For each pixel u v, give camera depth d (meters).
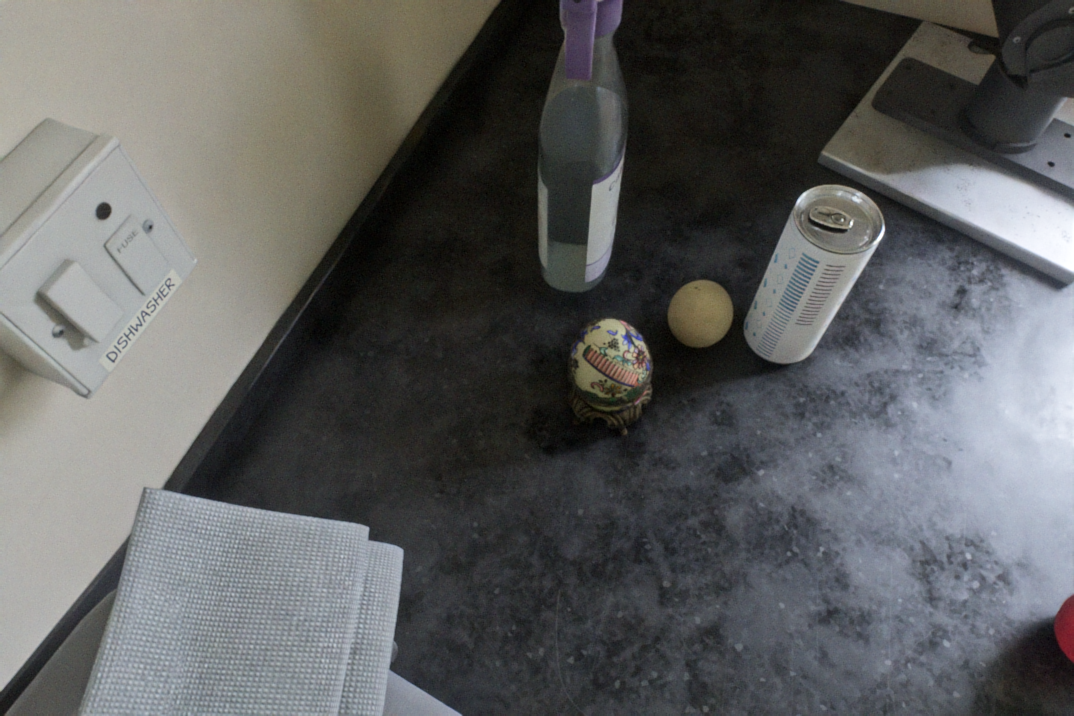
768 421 0.530
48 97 0.318
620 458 0.518
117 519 0.451
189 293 0.444
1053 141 0.627
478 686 0.447
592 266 0.555
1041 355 0.554
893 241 0.608
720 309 0.509
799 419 0.531
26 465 0.373
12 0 0.290
